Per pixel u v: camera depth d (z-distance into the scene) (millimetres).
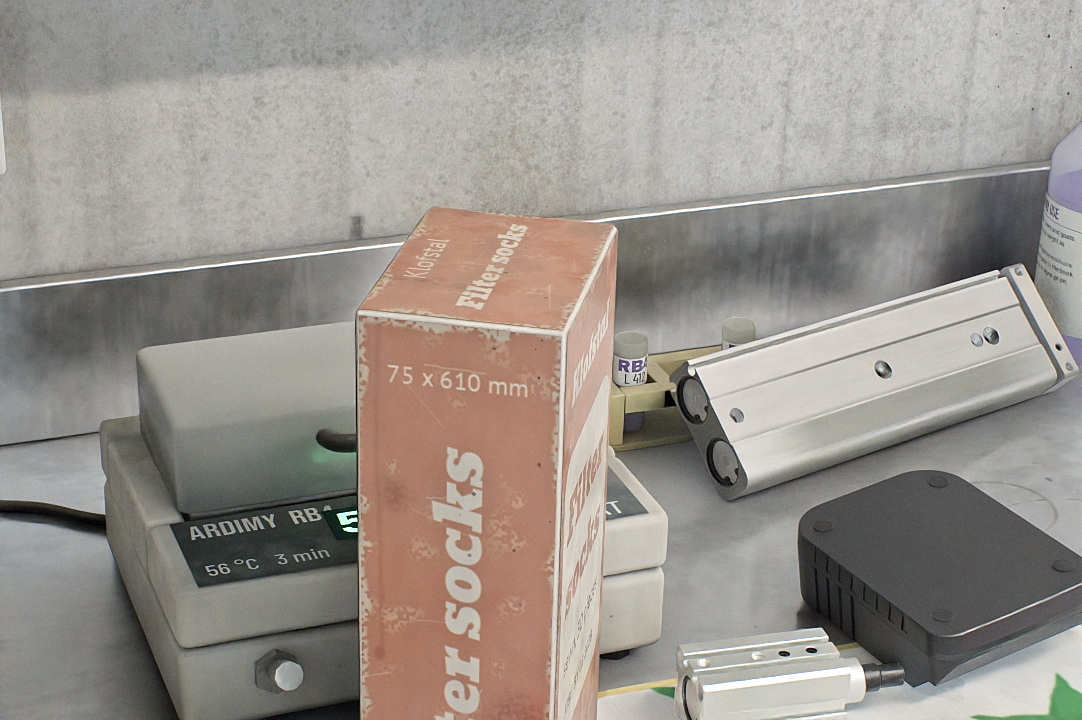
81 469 1153
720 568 1078
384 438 791
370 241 1209
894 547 1013
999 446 1204
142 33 1123
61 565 1065
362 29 1165
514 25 1195
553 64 1213
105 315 1164
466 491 794
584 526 851
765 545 1099
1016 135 1344
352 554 931
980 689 985
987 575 988
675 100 1250
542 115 1223
